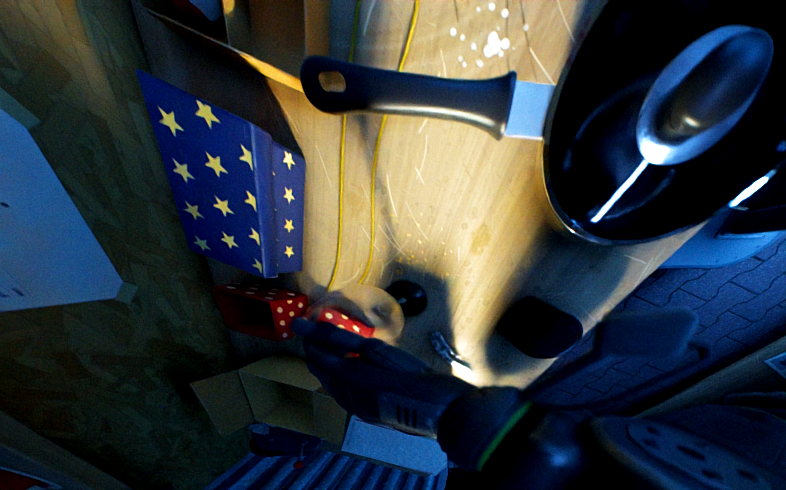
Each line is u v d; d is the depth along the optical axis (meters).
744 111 0.151
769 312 1.015
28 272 0.236
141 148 0.260
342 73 0.160
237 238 0.274
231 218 0.259
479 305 0.370
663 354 0.077
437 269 0.339
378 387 0.122
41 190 0.219
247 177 0.231
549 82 0.212
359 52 0.213
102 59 0.214
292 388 0.581
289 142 0.262
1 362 0.249
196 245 0.286
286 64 0.221
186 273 0.361
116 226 0.273
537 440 0.086
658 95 0.151
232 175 0.231
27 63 0.187
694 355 1.203
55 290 0.256
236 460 0.761
